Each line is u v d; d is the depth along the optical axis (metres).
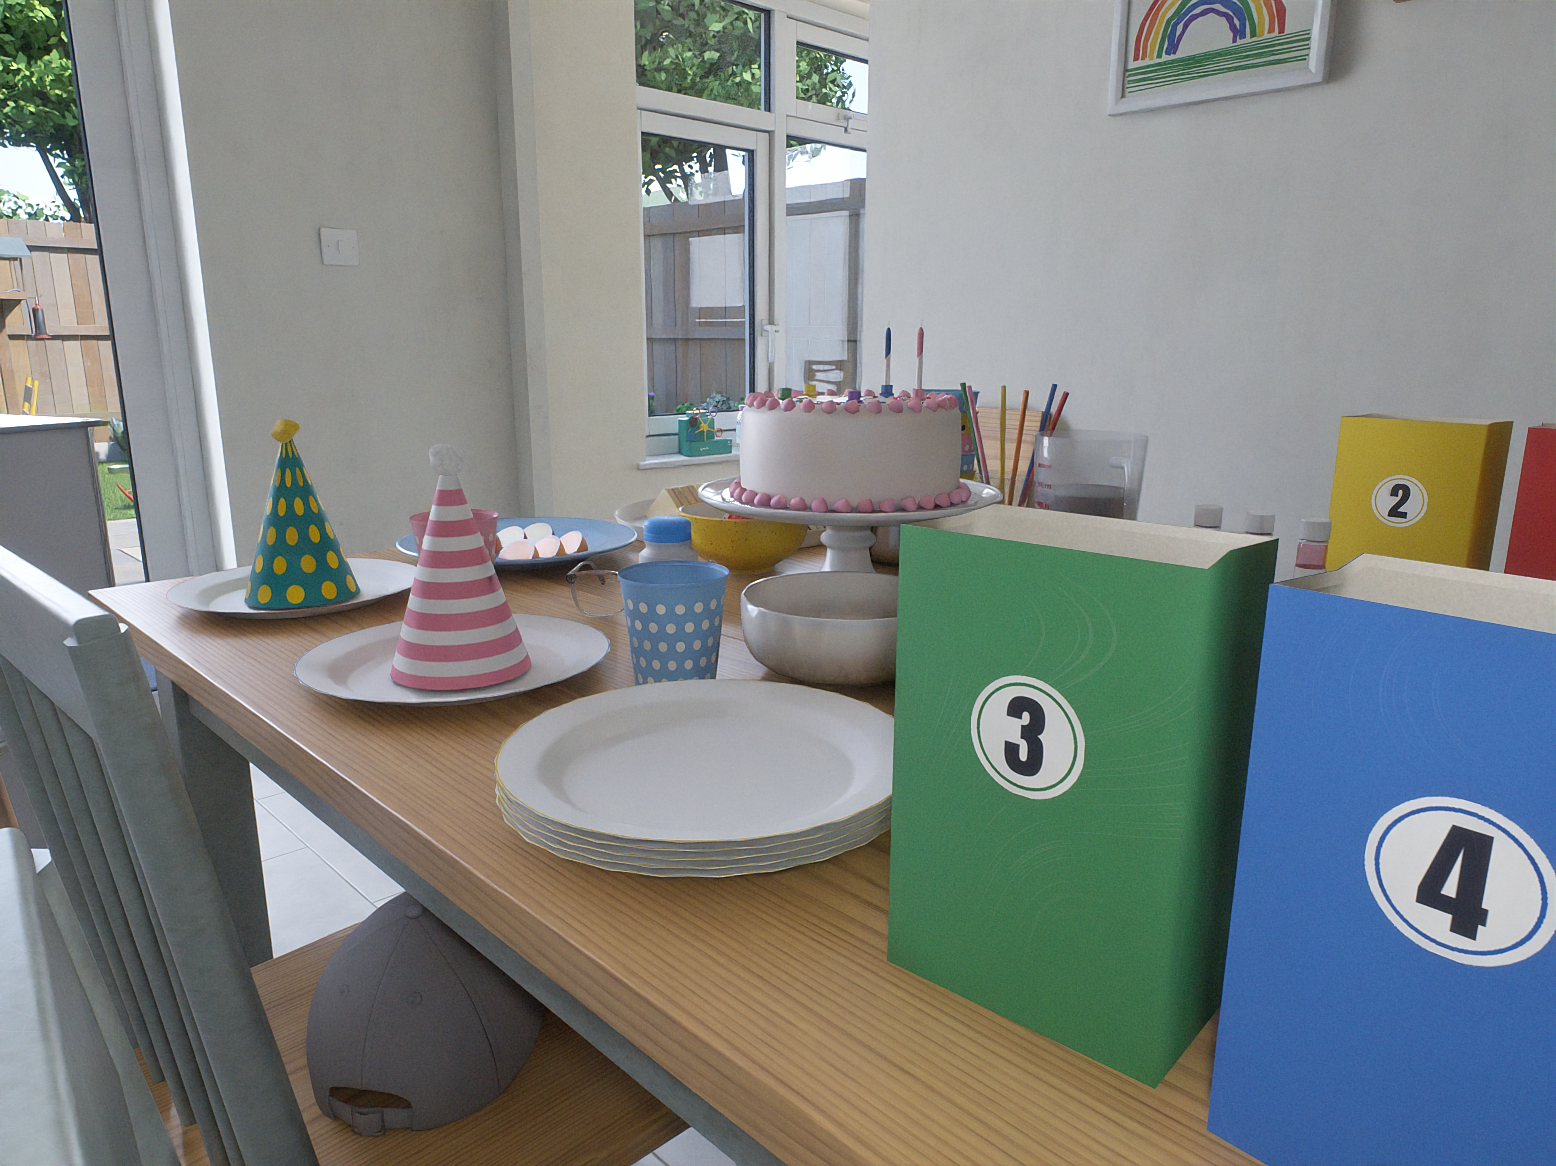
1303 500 1.453
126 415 2.432
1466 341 1.287
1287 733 0.305
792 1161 0.363
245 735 0.746
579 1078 0.797
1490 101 1.231
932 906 0.417
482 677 0.766
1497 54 1.219
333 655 0.810
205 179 2.289
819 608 0.882
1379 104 1.312
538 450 2.890
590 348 3.043
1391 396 1.355
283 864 2.039
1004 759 0.382
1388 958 0.294
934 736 0.402
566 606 1.006
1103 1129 0.346
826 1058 0.379
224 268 2.345
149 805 0.497
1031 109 1.650
